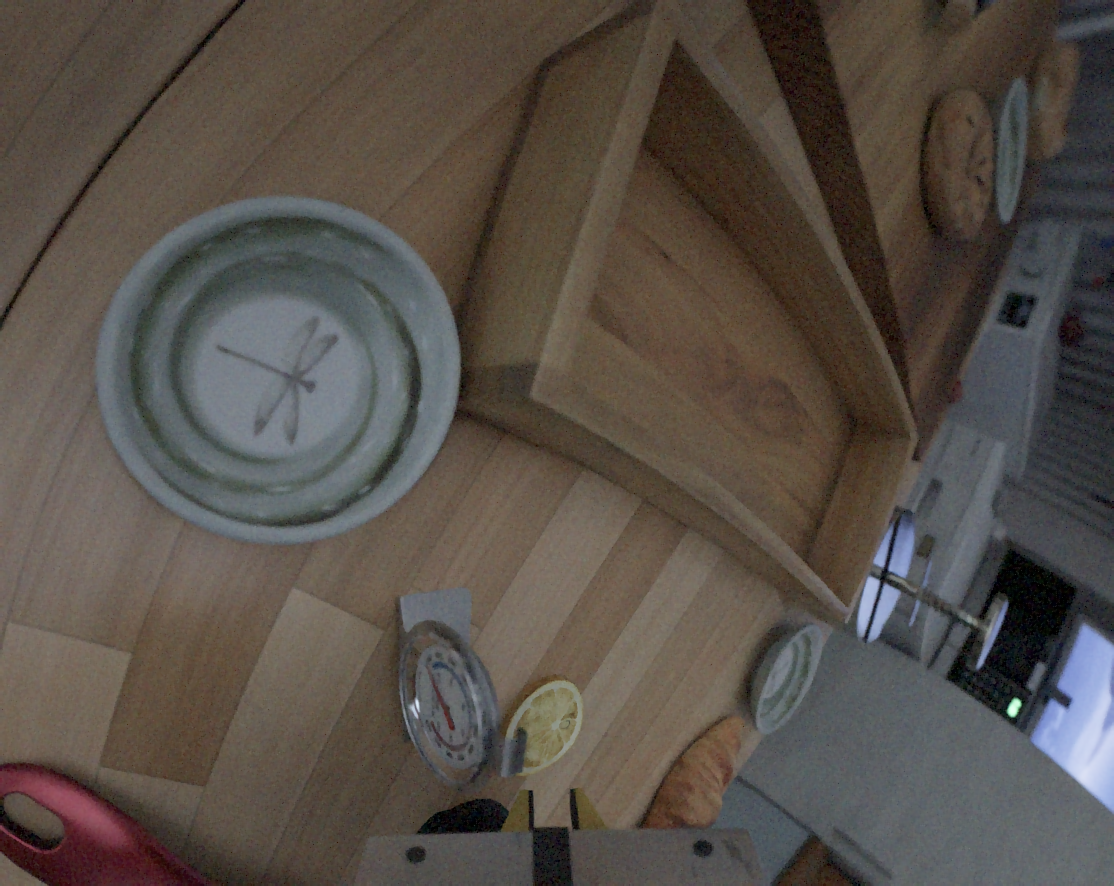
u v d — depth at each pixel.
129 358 0.070
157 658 0.140
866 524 0.219
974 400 0.584
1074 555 0.604
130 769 0.157
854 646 0.958
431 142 0.056
